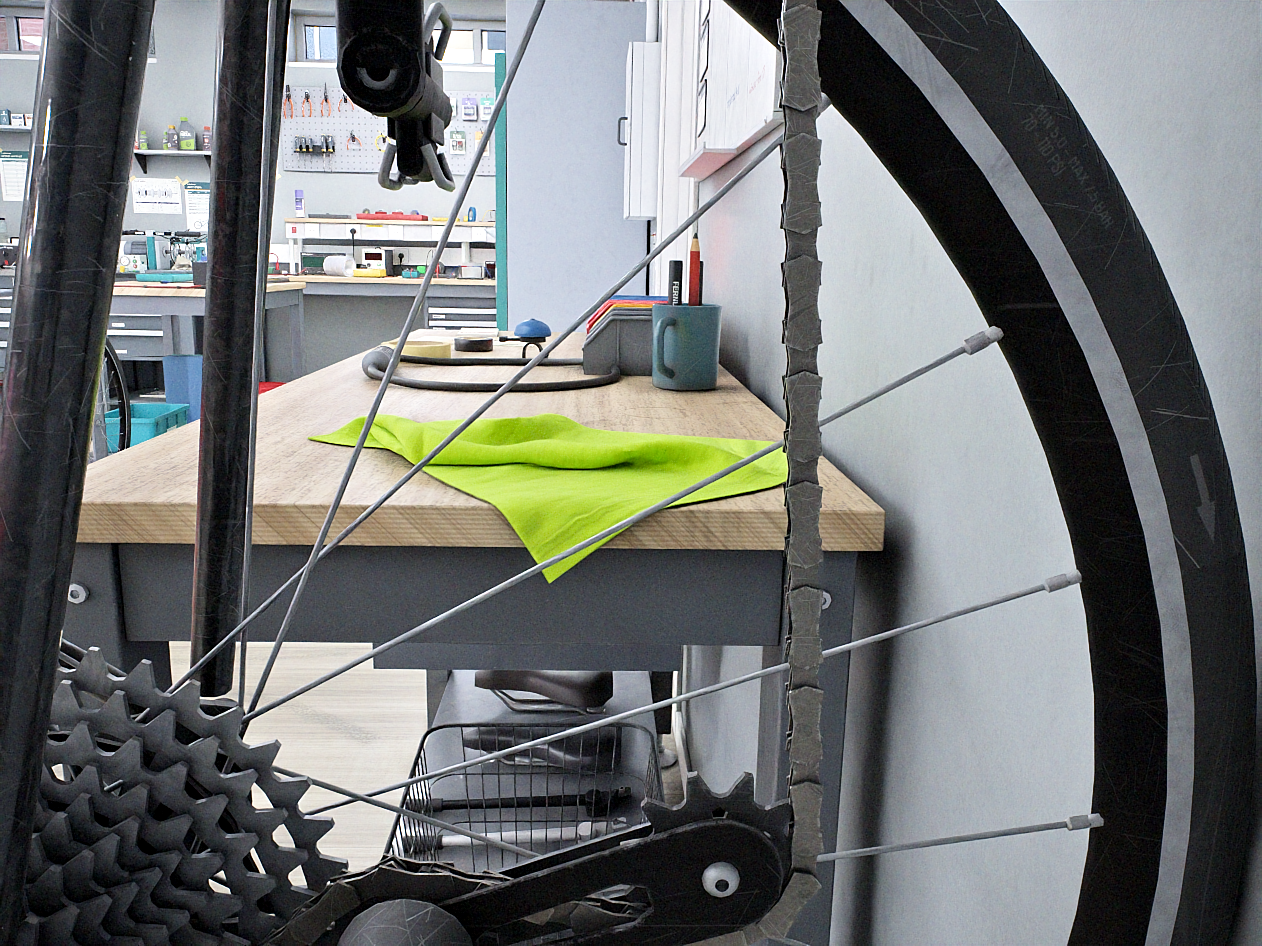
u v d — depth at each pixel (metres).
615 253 3.760
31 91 6.031
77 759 0.249
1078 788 0.401
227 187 0.290
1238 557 0.270
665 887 0.245
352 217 6.246
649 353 1.254
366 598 0.622
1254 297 0.298
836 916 0.791
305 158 6.145
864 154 0.739
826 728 0.644
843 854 0.292
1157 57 0.352
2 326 5.644
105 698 0.346
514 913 0.245
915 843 0.294
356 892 0.248
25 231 0.199
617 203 3.721
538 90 3.627
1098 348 0.256
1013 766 0.463
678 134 3.002
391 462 0.711
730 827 0.242
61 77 0.195
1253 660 0.279
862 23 0.237
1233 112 0.309
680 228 0.264
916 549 0.607
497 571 0.621
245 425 0.318
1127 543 0.269
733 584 0.627
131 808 0.248
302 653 2.630
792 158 0.212
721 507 0.602
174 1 5.947
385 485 0.640
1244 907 0.299
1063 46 0.423
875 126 0.249
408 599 0.623
